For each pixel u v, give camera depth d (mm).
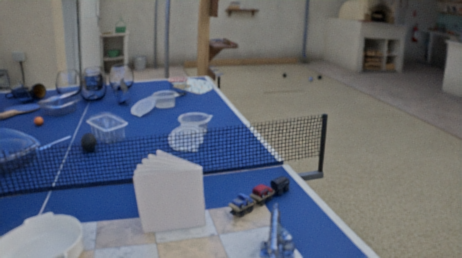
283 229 747
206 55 2923
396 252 1892
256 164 1150
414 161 3116
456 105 5166
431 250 1903
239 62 6862
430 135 3798
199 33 2835
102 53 5556
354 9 6976
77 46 4488
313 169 2860
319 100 4825
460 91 5687
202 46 2882
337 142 3441
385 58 7124
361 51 6784
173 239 737
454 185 2695
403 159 3147
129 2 5796
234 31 6931
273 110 4268
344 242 790
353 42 6863
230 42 2823
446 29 8895
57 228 669
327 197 2457
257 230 811
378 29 6797
